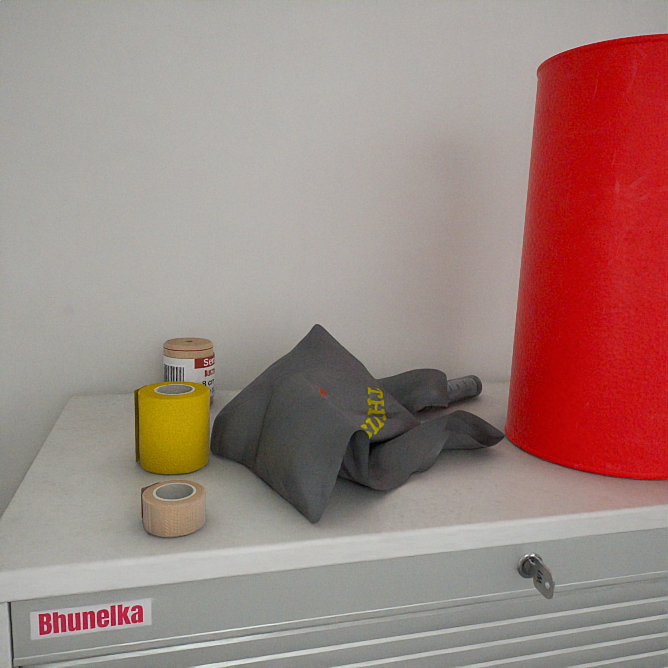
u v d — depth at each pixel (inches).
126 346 31.25
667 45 19.56
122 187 29.85
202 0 29.30
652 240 20.57
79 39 28.24
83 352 30.76
